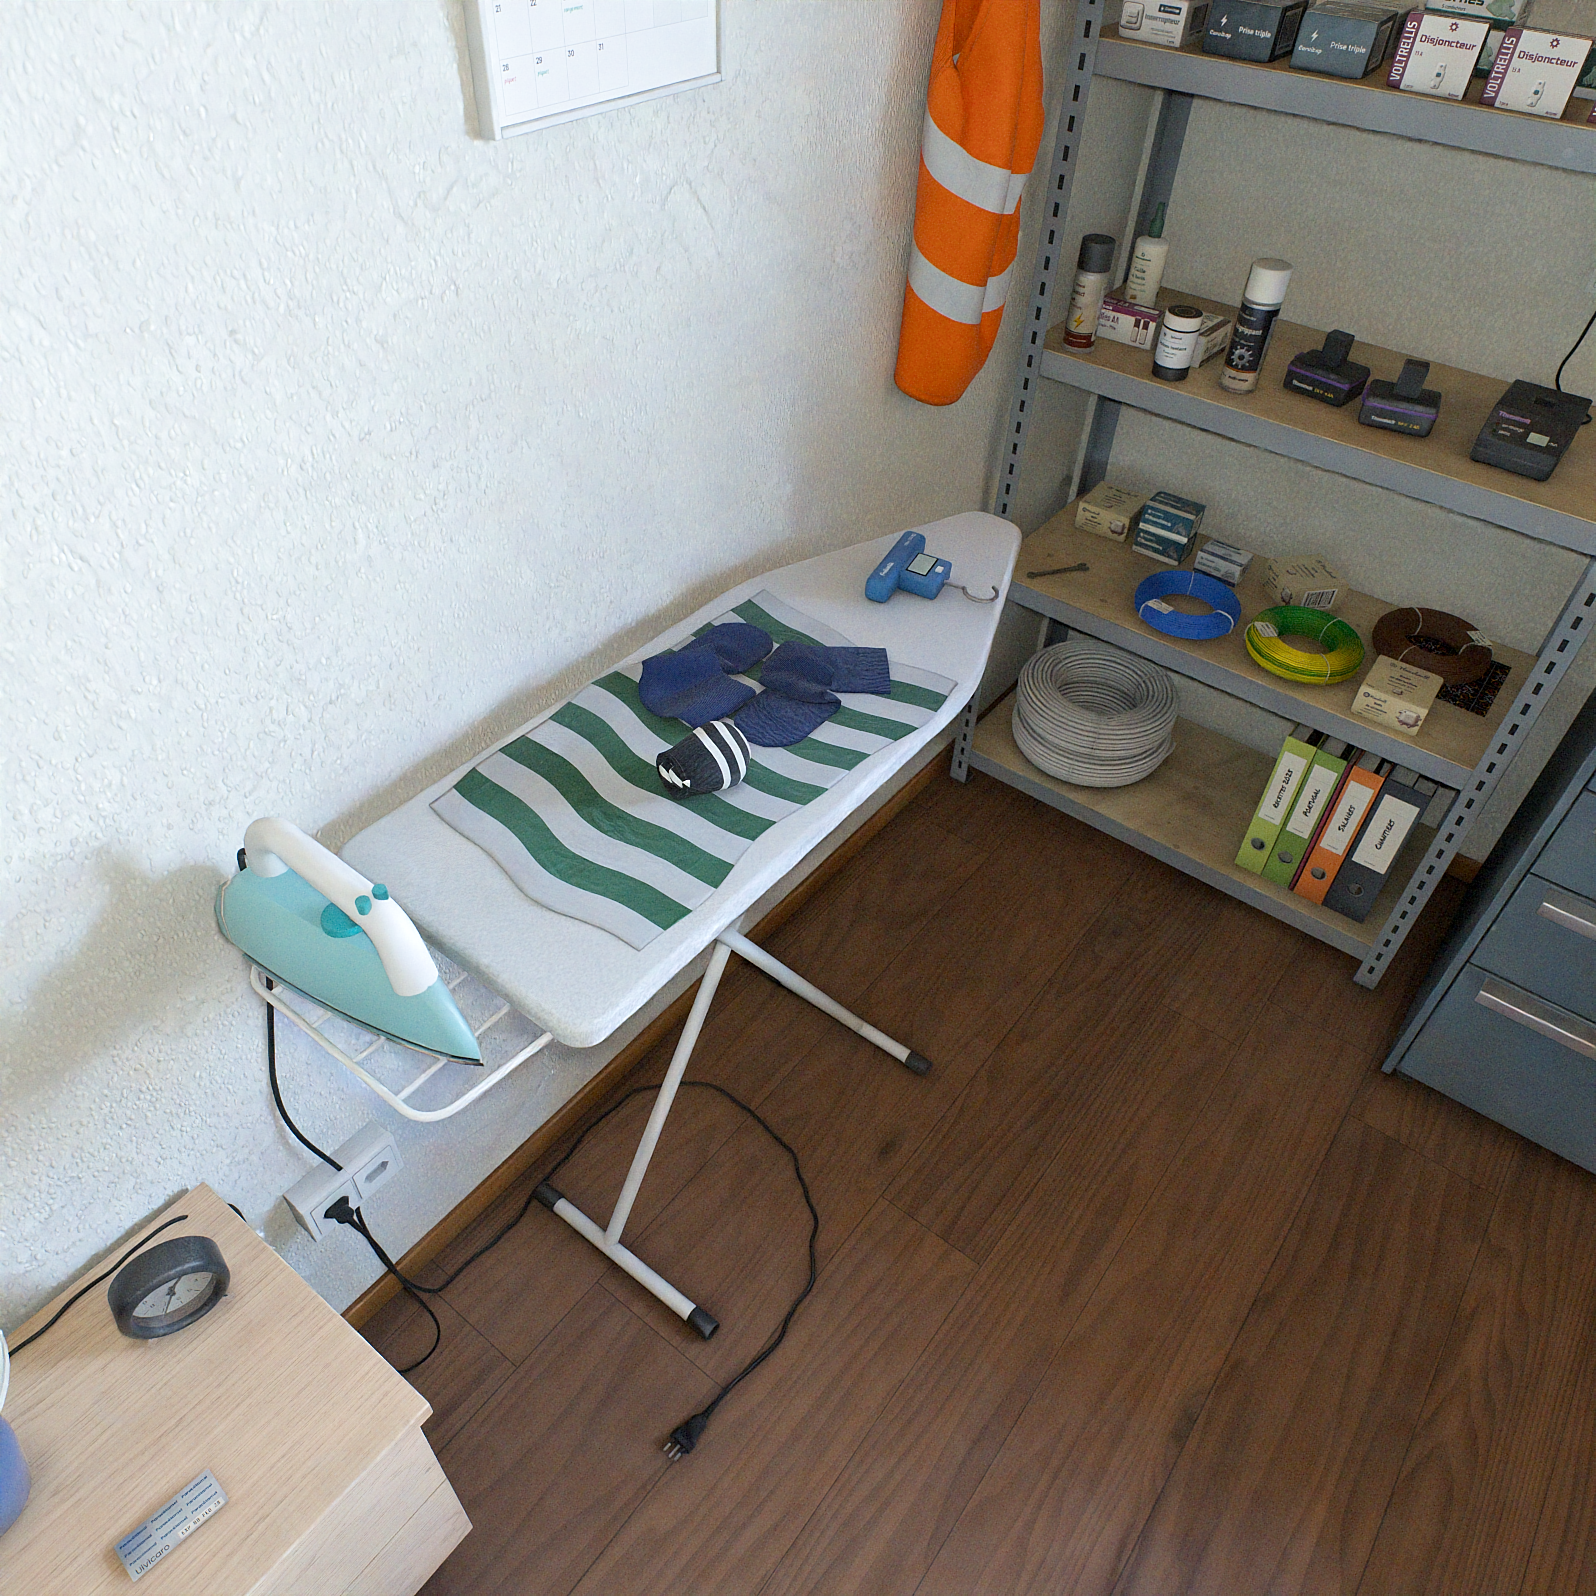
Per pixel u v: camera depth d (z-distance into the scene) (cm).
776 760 124.9
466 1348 165.6
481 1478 153.8
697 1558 148.1
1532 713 172.1
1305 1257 179.6
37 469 83.1
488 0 93.1
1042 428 220.9
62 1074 107.9
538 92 100.4
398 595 114.5
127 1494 105.0
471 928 107.0
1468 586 208.2
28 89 72.9
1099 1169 189.1
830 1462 156.6
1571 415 160.8
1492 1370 168.4
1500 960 176.3
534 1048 100.2
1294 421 172.8
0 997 99.3
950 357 162.6
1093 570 220.6
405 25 90.0
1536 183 172.0
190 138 81.5
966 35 142.2
